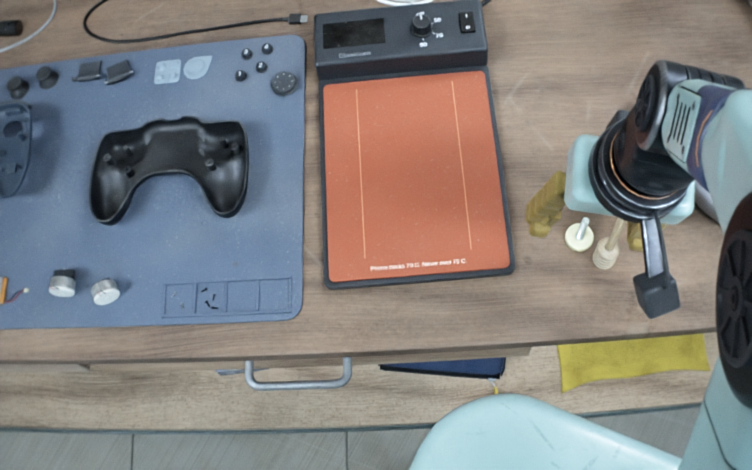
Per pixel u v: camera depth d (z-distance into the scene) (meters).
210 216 0.724
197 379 1.264
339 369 1.248
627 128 0.467
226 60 0.792
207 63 0.792
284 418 1.225
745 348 0.225
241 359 0.681
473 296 0.672
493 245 0.678
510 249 0.677
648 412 1.206
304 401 1.233
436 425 0.537
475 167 0.709
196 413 1.241
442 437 0.526
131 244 0.721
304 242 0.707
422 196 0.703
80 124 0.781
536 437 0.518
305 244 0.707
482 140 0.719
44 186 0.756
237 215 0.721
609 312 0.654
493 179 0.703
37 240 0.733
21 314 0.704
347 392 1.232
